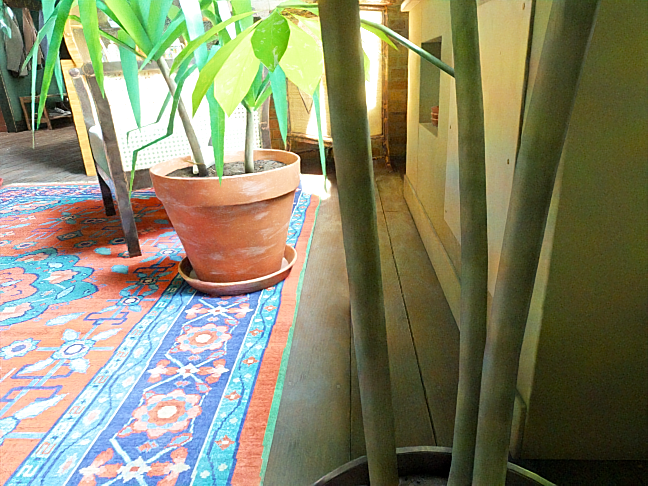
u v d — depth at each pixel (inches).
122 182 61.79
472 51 8.16
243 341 43.80
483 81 35.02
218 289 52.24
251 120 51.19
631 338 26.16
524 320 7.33
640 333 26.02
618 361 26.75
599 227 23.90
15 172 133.80
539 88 5.88
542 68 5.79
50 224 82.39
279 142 131.66
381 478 8.33
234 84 18.11
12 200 100.59
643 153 22.44
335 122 5.92
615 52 20.90
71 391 37.95
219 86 17.96
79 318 49.45
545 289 25.35
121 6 41.76
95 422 34.42
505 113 30.20
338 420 33.89
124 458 31.04
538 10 25.23
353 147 5.93
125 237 64.04
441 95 52.78
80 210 90.36
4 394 37.93
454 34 8.25
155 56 46.80
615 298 25.31
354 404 35.45
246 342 43.61
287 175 50.22
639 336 26.09
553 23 5.54
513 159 28.90
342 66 5.56
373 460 8.25
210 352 42.34
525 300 7.08
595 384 27.40
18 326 48.41
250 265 52.73
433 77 68.90
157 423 34.02
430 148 61.25
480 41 35.58
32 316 50.35
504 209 30.85
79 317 49.66
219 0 44.39
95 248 69.73
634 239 24.04
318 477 29.24
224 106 18.89
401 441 31.76
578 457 29.46
